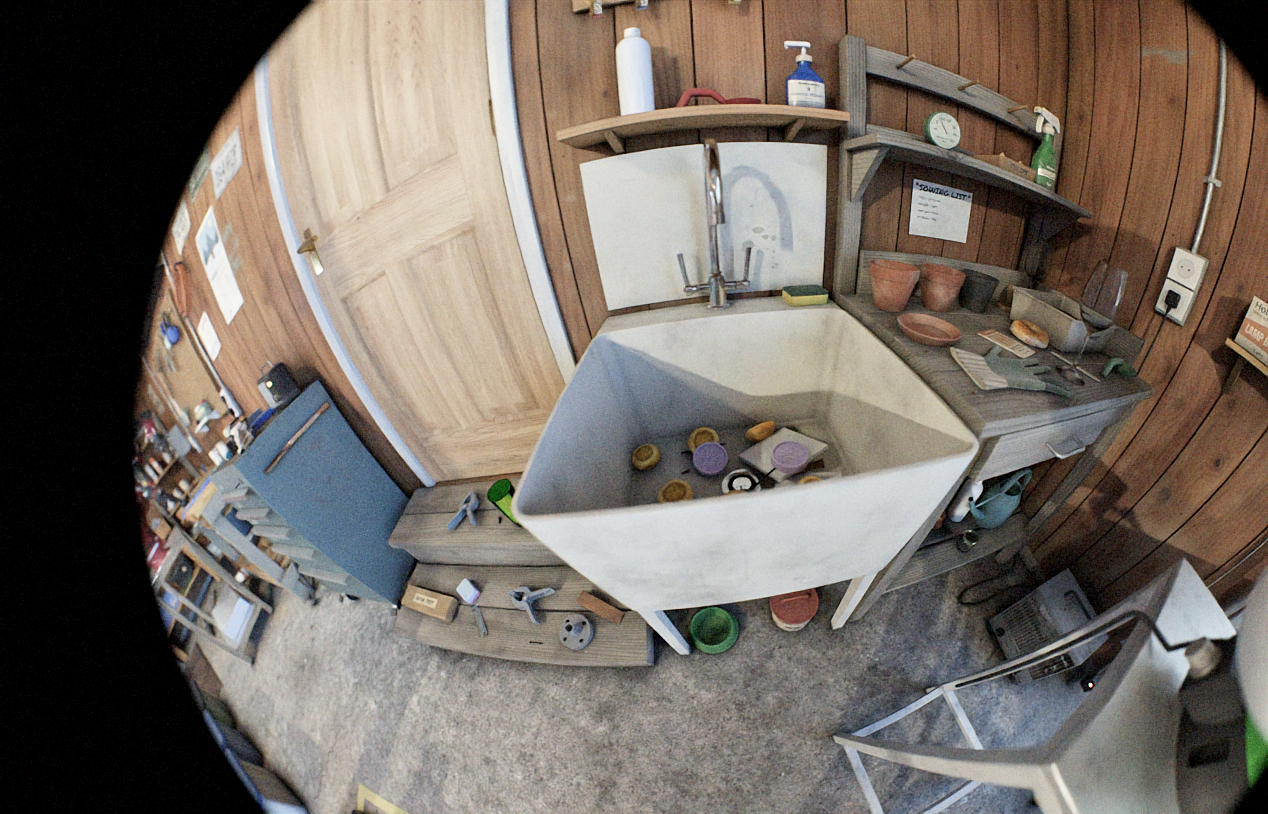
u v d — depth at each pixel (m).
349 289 0.426
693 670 0.825
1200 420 0.305
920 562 0.841
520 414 0.854
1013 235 0.683
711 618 0.956
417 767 0.355
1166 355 0.385
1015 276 0.703
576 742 0.607
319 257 0.320
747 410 0.816
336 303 0.425
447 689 0.625
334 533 0.521
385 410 0.697
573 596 0.836
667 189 0.550
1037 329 0.520
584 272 0.637
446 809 0.288
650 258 0.645
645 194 0.548
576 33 0.269
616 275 0.654
